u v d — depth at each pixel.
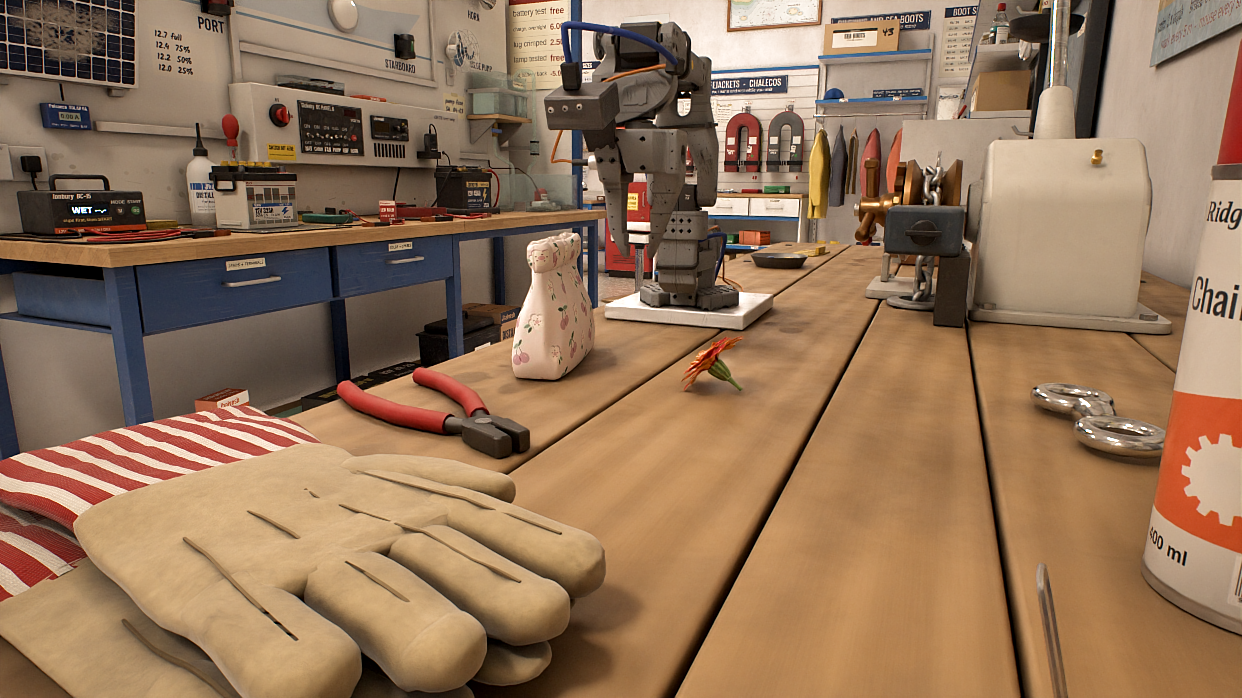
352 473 0.288
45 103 1.780
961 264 0.743
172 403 2.287
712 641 0.236
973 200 0.857
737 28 6.987
